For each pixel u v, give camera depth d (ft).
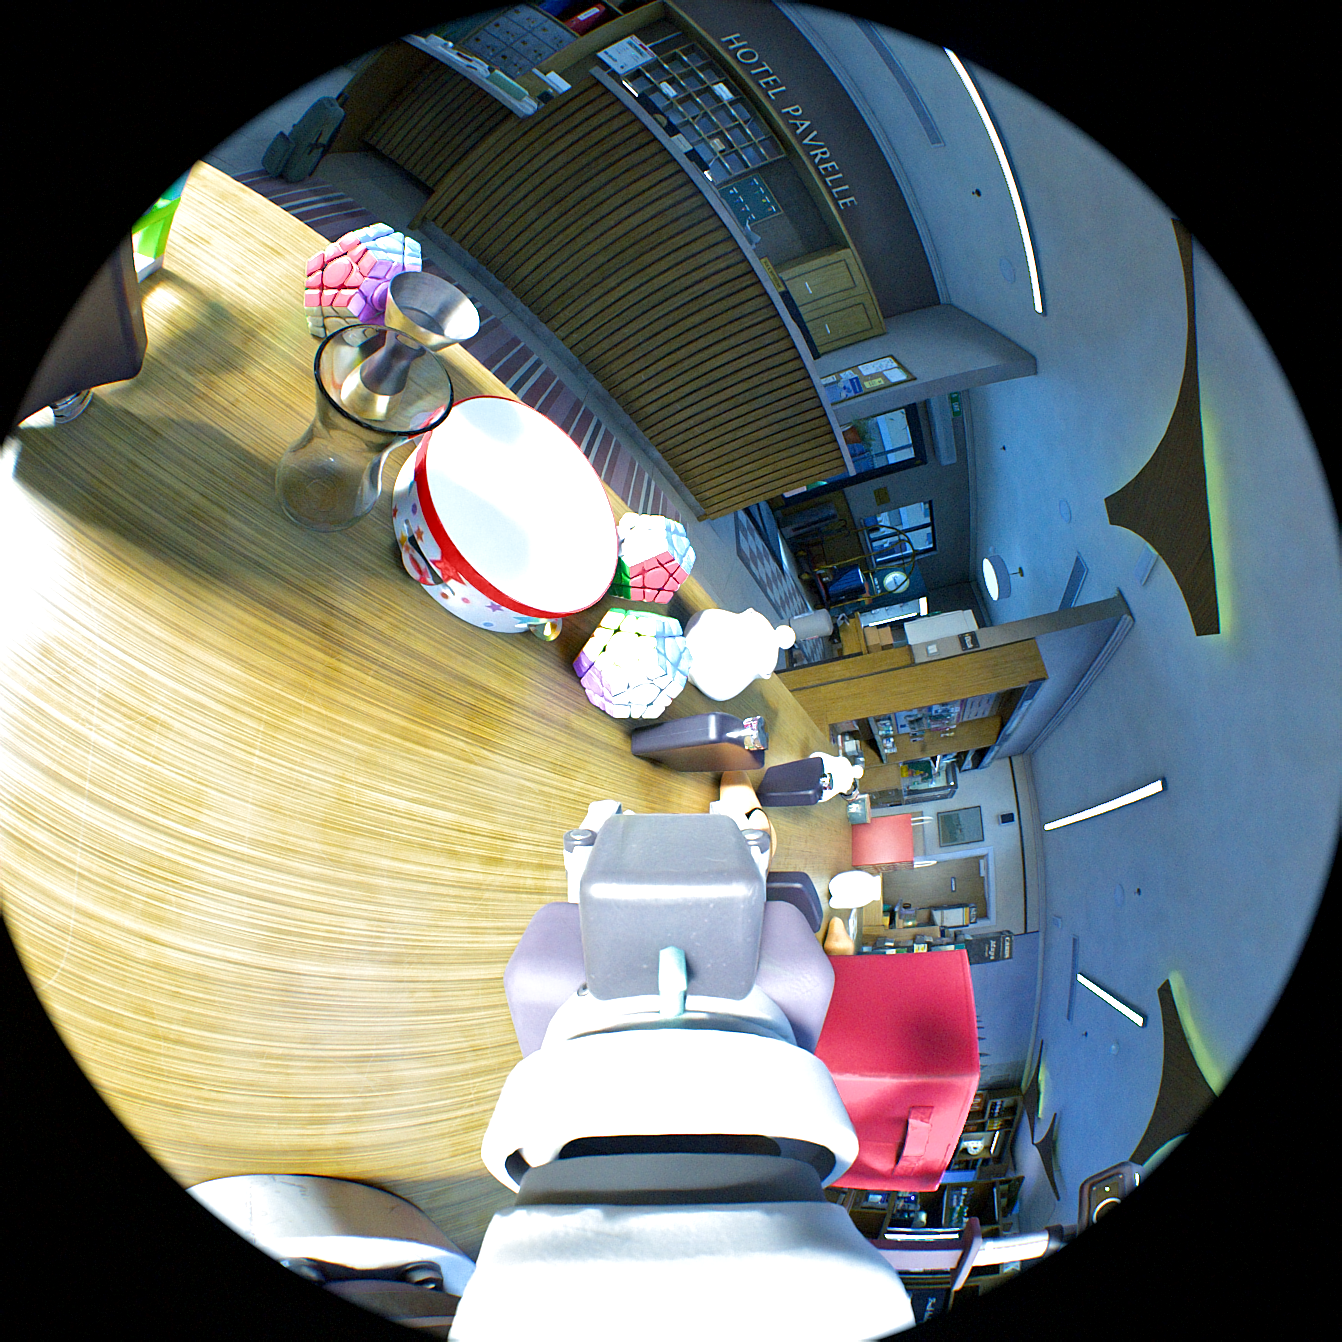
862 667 8.644
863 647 8.896
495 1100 0.448
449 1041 0.445
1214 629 2.167
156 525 0.235
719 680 1.267
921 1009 1.048
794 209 5.652
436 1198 0.236
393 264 0.355
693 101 2.727
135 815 0.188
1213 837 2.107
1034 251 2.361
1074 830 8.667
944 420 10.438
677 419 6.253
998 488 10.759
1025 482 8.413
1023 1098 6.039
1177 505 2.403
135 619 0.218
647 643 0.820
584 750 0.905
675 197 2.744
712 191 2.566
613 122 1.643
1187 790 3.090
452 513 0.546
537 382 4.758
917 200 4.163
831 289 7.062
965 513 14.748
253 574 0.378
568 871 0.365
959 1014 0.922
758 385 5.512
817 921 1.113
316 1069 0.255
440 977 0.486
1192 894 2.320
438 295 0.431
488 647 0.739
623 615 0.847
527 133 1.657
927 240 5.278
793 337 4.493
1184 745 3.286
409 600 0.608
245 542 0.365
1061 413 4.963
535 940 0.186
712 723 0.876
